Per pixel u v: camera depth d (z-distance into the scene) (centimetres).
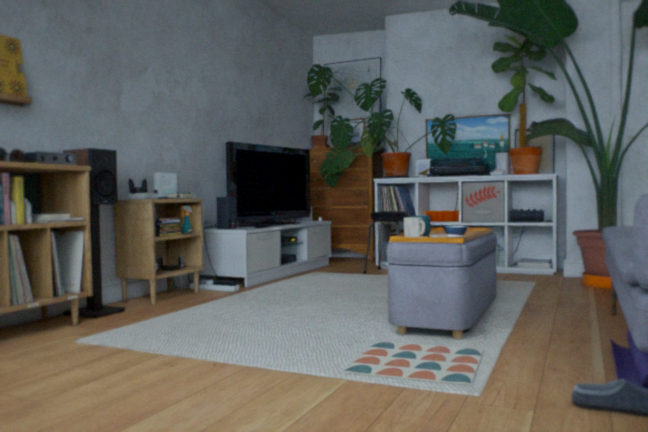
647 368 163.8
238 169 416.1
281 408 161.8
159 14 372.3
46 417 155.6
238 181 416.2
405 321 235.7
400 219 440.8
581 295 334.7
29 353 222.4
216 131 432.1
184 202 367.0
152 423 151.4
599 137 369.0
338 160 491.0
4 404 165.6
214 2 428.4
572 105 407.9
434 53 494.8
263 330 255.5
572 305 304.9
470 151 484.2
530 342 229.8
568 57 407.6
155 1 368.6
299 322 270.3
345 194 536.4
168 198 338.5
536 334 242.8
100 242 302.7
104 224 330.3
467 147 485.1
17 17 276.7
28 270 262.8
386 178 484.5
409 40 503.9
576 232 371.3
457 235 242.8
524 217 432.0
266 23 499.5
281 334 248.4
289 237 452.3
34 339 245.3
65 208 281.1
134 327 263.9
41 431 145.9
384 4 483.0
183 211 357.0
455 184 491.9
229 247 388.0
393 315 238.7
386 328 255.9
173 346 228.6
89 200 289.3
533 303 313.0
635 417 149.2
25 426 149.1
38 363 208.5
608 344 223.7
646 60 386.3
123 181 344.1
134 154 352.5
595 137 402.3
